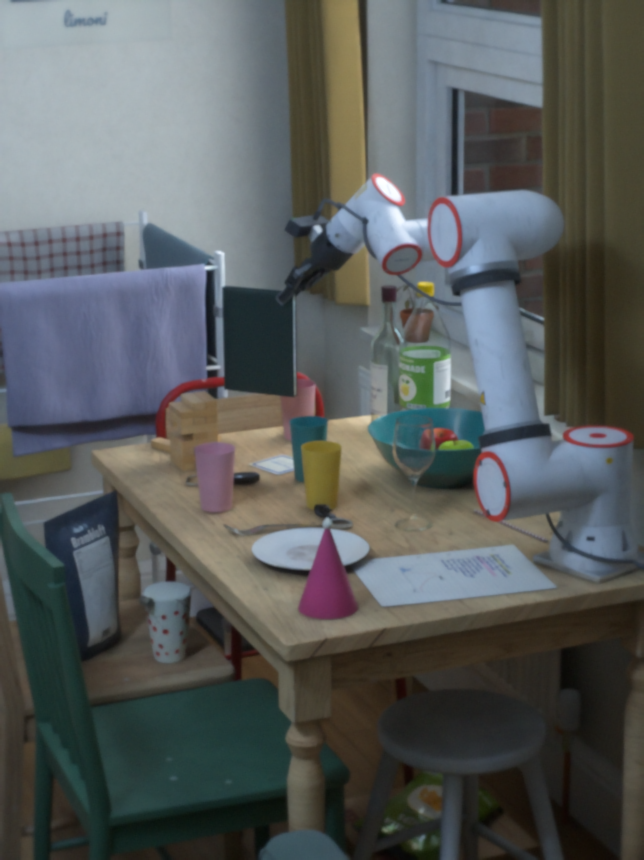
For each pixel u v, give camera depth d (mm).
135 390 3993
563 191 3427
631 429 3386
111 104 4482
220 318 4039
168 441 3807
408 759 3175
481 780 4025
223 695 3375
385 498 3505
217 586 3131
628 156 3245
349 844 3711
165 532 3376
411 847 3619
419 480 3545
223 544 3274
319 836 2598
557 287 3533
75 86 4436
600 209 3328
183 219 4630
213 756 3144
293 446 3585
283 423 3860
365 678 2972
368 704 4395
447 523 3370
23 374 3887
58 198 4493
